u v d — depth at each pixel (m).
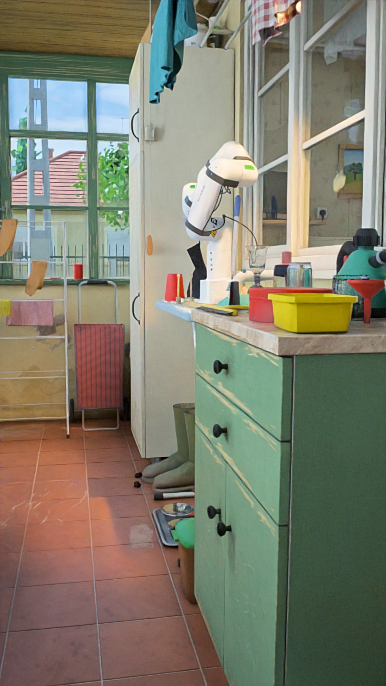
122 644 1.615
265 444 1.035
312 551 0.992
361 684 1.041
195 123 2.867
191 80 2.841
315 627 1.009
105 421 4.061
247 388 1.138
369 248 1.348
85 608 1.791
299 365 0.950
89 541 2.245
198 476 1.610
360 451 0.988
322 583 1.002
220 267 1.994
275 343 0.944
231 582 1.282
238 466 1.211
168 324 2.952
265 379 1.029
